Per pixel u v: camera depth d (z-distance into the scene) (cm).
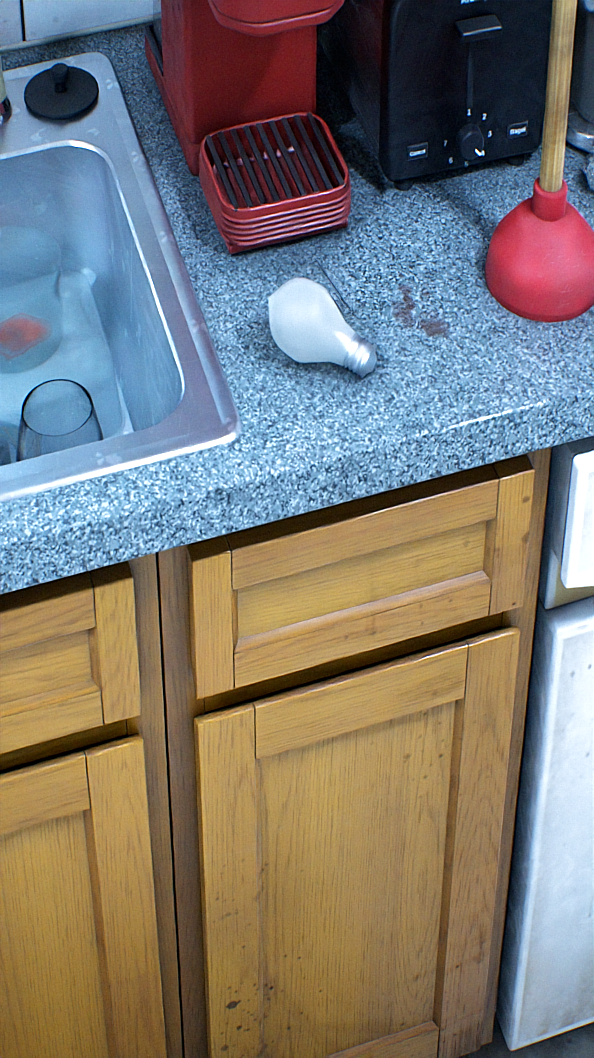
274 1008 205.7
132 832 182.5
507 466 174.1
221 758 180.9
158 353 178.8
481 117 185.7
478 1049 221.3
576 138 191.5
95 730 176.8
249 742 181.0
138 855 184.6
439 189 188.5
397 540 173.0
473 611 181.2
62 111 196.5
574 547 178.3
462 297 177.5
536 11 181.1
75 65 203.1
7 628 164.1
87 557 160.9
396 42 178.1
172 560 168.7
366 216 185.7
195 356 172.0
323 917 199.9
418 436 165.5
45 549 159.0
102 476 162.5
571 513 176.7
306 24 169.1
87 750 175.9
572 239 174.0
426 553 176.1
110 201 193.3
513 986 217.2
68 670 170.0
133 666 171.1
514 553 178.7
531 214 175.0
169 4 186.2
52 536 158.5
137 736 176.7
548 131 169.9
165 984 199.9
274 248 182.5
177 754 181.9
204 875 189.2
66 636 167.8
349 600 176.2
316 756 186.1
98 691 171.5
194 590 168.5
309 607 175.1
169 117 197.0
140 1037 199.9
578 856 206.4
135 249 183.6
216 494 161.7
